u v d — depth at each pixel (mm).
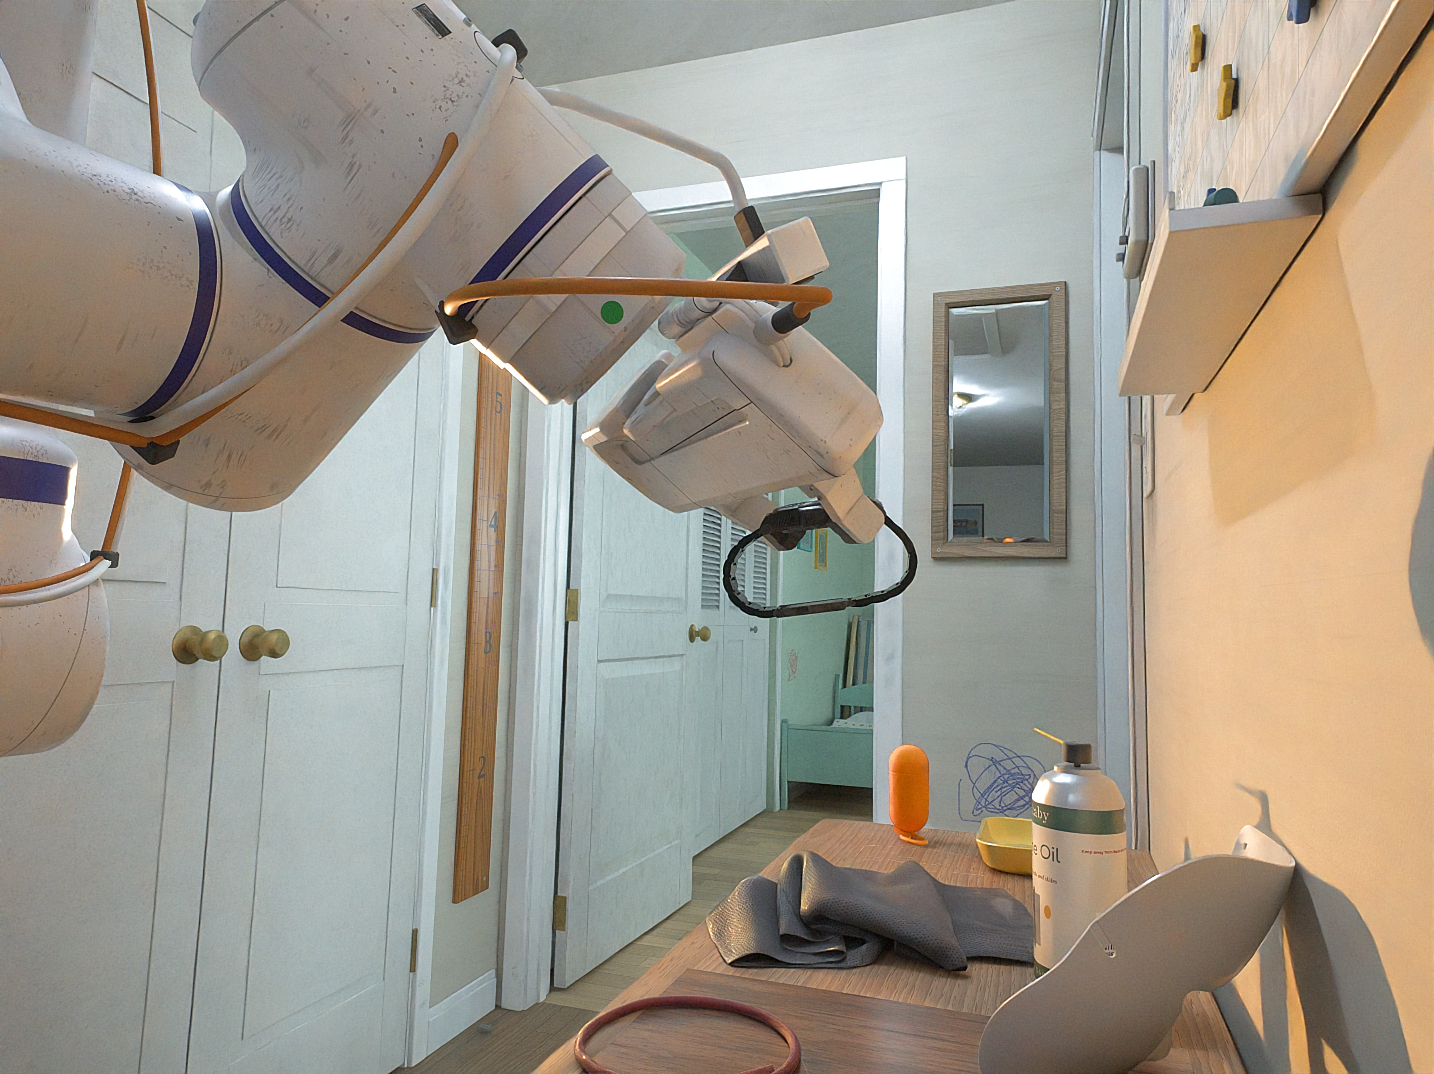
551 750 2535
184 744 1588
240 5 354
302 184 383
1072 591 2102
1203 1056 502
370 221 384
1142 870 872
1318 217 400
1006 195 2228
